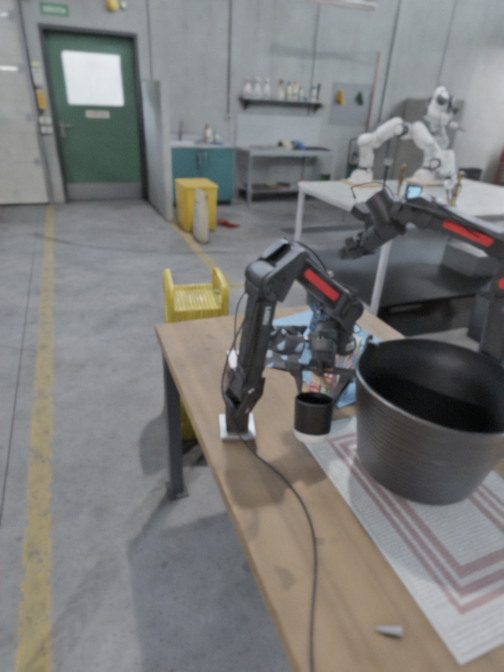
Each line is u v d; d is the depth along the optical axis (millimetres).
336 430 1043
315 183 3734
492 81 7933
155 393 2413
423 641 643
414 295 3247
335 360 1094
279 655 1306
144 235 5053
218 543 1623
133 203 6463
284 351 1341
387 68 7089
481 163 8727
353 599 692
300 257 840
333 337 1001
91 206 6172
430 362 1008
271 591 697
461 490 819
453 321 3414
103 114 6053
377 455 856
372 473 897
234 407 973
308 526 807
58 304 3341
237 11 5935
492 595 706
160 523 1686
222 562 1558
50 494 1781
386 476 861
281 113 6798
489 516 844
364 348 938
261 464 938
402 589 711
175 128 6335
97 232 5067
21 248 4443
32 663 1257
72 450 2003
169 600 1432
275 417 1079
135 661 1274
